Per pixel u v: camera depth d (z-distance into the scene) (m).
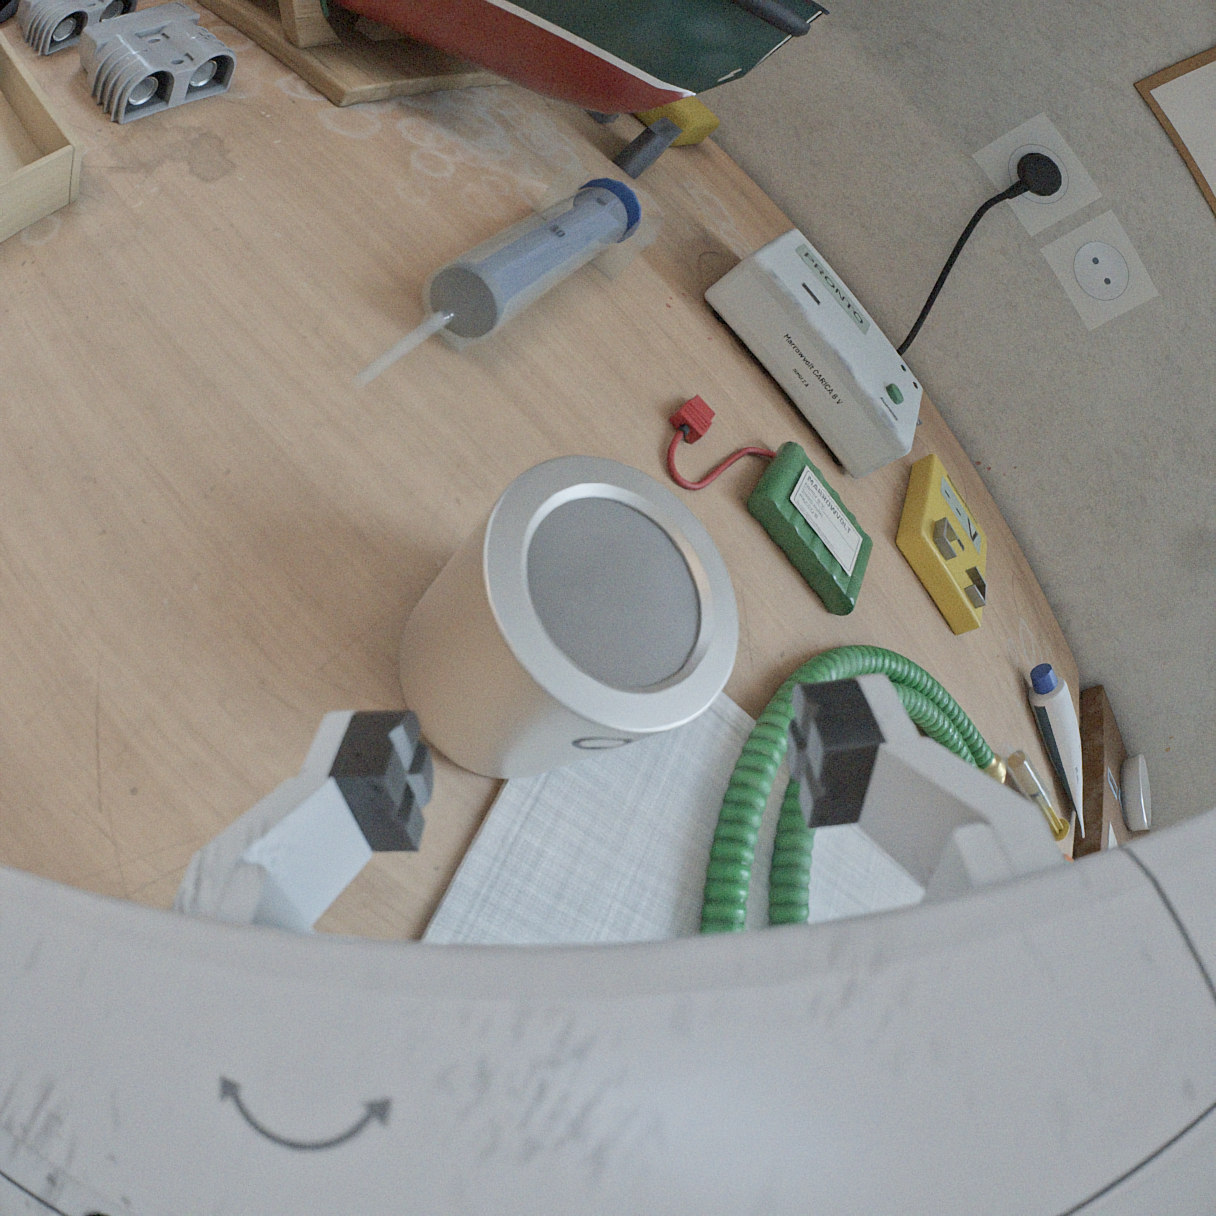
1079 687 0.603
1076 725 0.420
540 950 0.054
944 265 0.417
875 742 0.083
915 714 0.293
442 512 0.184
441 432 0.192
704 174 0.383
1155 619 0.499
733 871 0.187
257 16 0.174
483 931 0.150
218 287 0.155
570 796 0.178
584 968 0.052
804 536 0.269
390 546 0.171
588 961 0.052
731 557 0.256
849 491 0.337
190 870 0.068
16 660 0.101
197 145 0.158
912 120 0.345
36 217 0.112
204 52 0.140
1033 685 0.428
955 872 0.065
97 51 0.110
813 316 0.286
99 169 0.130
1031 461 0.486
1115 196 0.295
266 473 0.154
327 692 0.149
